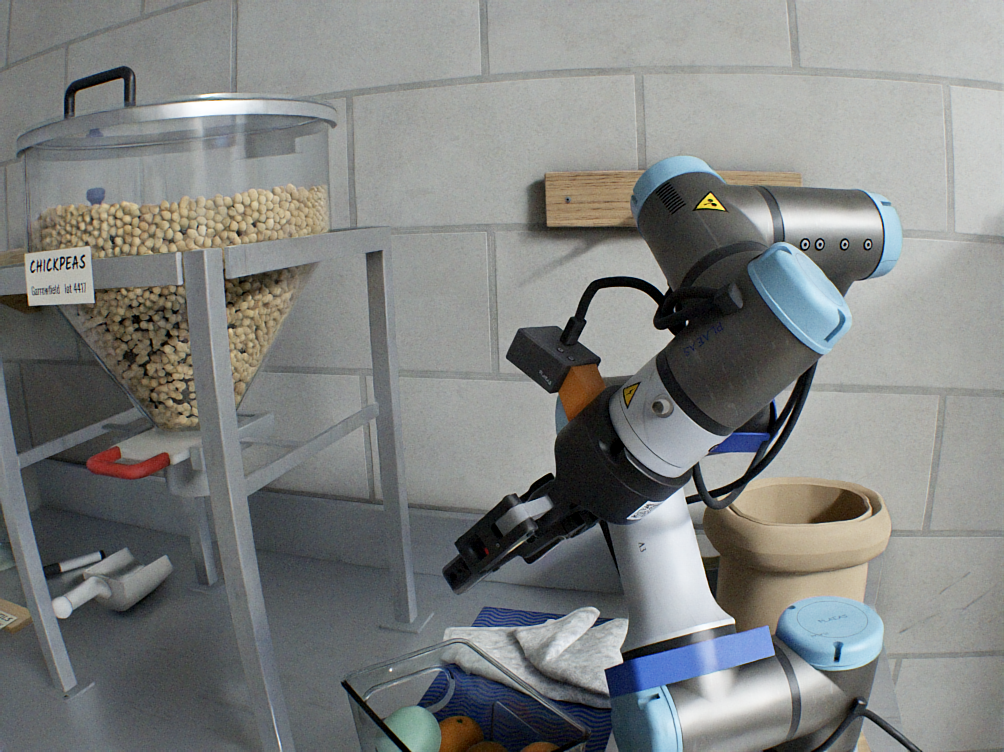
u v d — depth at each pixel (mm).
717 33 890
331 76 1045
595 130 963
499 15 961
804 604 588
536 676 859
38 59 1198
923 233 870
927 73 821
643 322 1001
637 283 466
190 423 794
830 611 572
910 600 970
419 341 1094
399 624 998
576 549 1072
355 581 1130
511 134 994
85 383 1308
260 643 661
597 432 447
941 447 918
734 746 503
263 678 665
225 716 785
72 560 1125
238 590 647
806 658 533
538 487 494
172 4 1093
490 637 960
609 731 764
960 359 888
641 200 473
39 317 1315
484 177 1017
